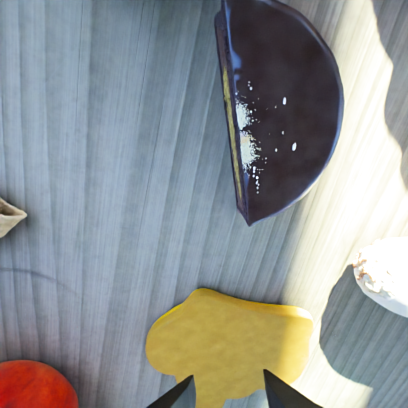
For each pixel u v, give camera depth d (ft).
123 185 0.365
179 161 0.359
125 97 0.325
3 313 0.425
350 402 0.586
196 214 0.390
